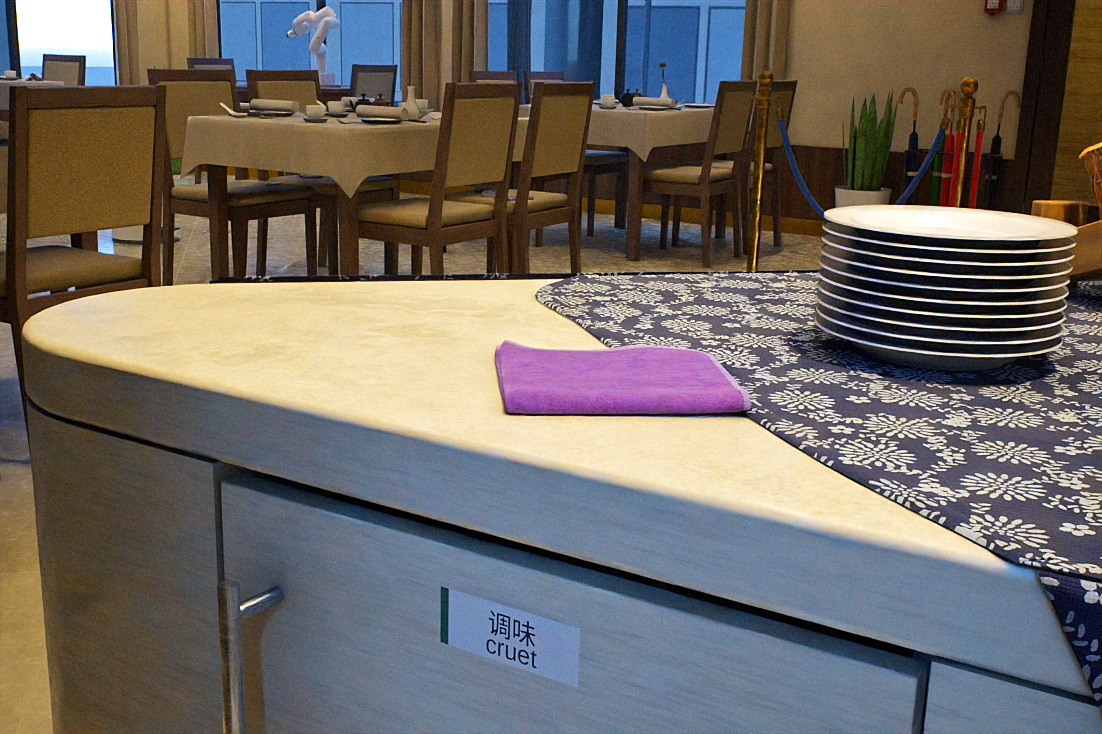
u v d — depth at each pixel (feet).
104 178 10.166
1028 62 21.711
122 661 2.663
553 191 27.637
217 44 32.124
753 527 1.782
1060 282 2.524
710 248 22.566
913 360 2.531
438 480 2.083
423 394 2.293
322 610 2.298
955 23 22.423
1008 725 1.638
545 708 2.057
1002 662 1.625
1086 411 2.278
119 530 2.578
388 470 2.140
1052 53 21.515
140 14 32.268
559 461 1.955
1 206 10.560
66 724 2.848
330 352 2.587
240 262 16.068
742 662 1.837
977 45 22.297
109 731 2.740
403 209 14.801
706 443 2.051
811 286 3.469
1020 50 21.930
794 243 23.480
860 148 22.657
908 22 22.859
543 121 15.522
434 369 2.474
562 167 16.281
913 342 2.509
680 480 1.869
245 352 2.566
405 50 28.771
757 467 1.938
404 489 2.128
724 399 2.198
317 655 2.329
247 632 2.424
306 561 2.295
